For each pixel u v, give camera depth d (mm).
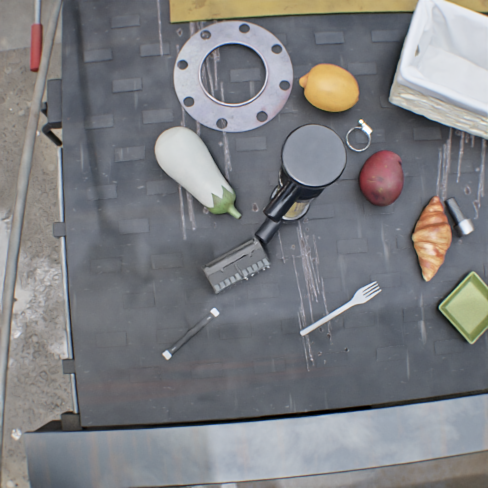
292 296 1115
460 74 1140
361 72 1154
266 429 1092
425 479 1090
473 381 1109
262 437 1091
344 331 1111
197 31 1153
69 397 1809
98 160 1128
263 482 1083
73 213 1118
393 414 1100
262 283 1116
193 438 1087
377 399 1102
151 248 1116
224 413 1093
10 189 1861
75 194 1121
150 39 1151
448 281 1124
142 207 1122
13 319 1825
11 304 735
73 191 1122
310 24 1162
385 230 1130
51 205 1859
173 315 1106
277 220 842
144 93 1141
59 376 1814
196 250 1118
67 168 1125
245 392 1097
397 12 1169
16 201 815
